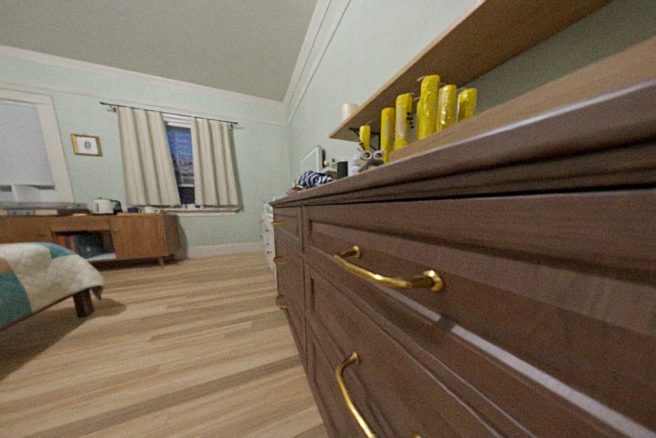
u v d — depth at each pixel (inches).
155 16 56.70
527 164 3.66
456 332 5.56
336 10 48.54
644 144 2.59
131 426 21.64
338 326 13.34
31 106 72.11
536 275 3.99
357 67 42.02
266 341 35.36
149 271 76.20
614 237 2.97
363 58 39.82
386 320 8.45
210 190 92.57
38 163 74.94
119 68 77.38
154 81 83.33
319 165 60.48
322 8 53.56
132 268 80.28
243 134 99.83
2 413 23.12
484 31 15.52
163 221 78.32
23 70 70.09
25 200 73.10
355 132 34.55
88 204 81.38
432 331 6.18
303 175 38.86
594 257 3.18
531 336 3.99
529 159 3.57
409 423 7.54
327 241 14.05
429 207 5.95
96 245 78.86
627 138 2.55
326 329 16.49
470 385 5.31
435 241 6.18
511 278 4.32
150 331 38.52
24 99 70.65
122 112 79.51
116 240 73.41
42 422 22.10
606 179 3.04
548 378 3.95
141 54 70.51
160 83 84.31
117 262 87.17
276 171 108.61
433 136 6.47
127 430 21.25
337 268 12.67
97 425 21.75
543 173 3.47
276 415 22.67
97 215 74.83
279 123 104.99
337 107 51.90
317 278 16.73
